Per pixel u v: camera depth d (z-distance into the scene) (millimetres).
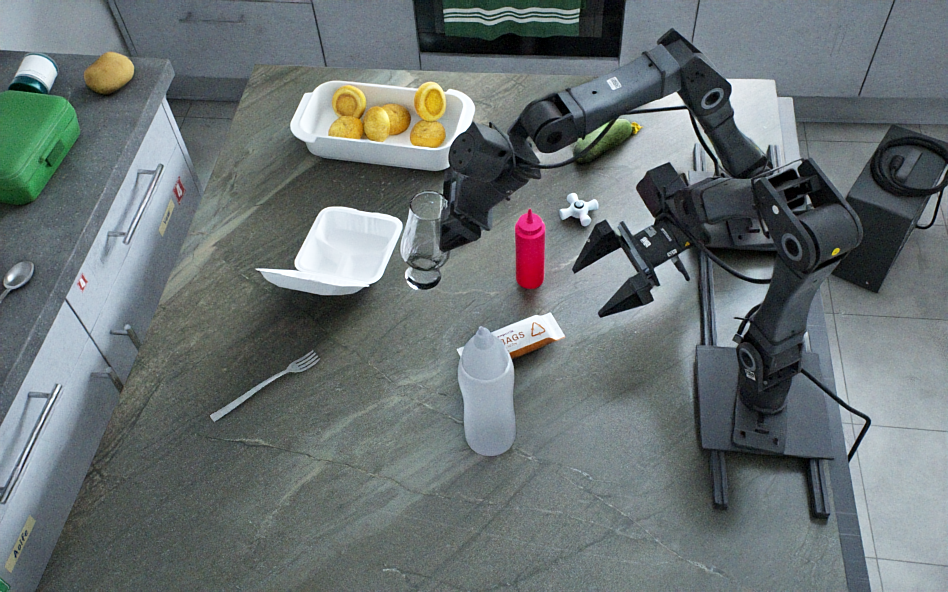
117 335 1750
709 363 1497
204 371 1567
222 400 1529
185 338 1612
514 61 2794
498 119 1930
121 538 1388
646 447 1437
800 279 1184
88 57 1826
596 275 1656
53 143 1596
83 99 1748
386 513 1389
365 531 1373
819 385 1444
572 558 1333
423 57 2820
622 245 1502
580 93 1337
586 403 1491
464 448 1451
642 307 1606
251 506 1408
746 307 1596
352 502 1403
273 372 1559
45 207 1576
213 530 1388
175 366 1576
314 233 1708
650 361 1536
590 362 1540
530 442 1452
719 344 1551
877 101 2854
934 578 2029
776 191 1149
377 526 1377
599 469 1417
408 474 1428
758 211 1183
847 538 1338
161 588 1338
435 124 1858
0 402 1349
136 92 1755
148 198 1747
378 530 1373
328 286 1473
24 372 1401
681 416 1469
